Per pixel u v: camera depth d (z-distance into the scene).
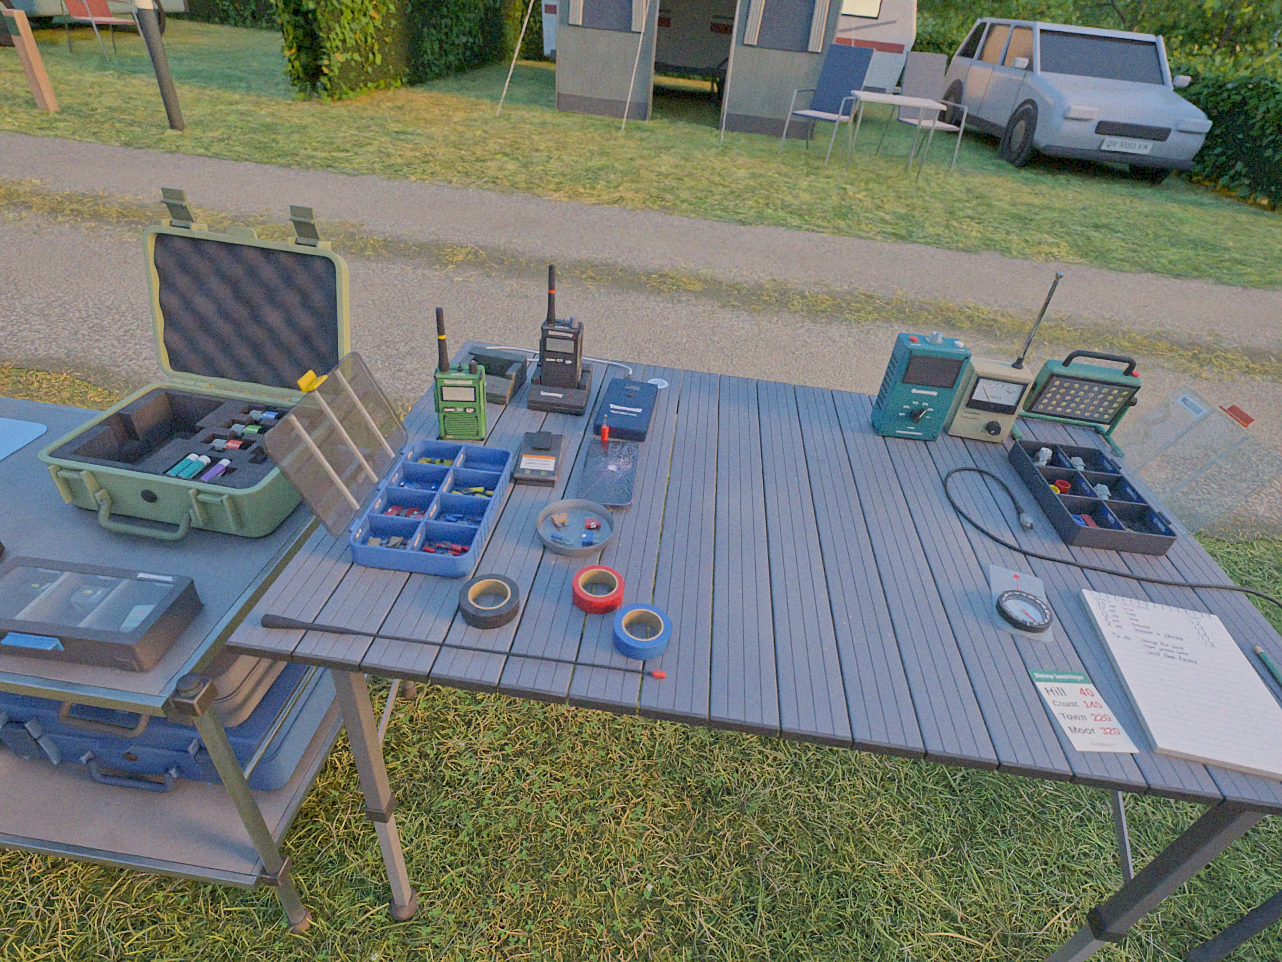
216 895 1.079
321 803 1.219
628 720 1.415
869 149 8.245
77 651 0.712
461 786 1.268
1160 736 0.621
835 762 1.381
